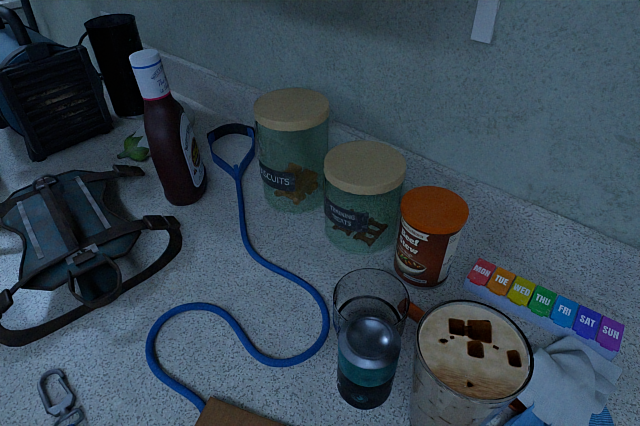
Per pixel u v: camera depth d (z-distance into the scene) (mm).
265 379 447
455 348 313
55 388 439
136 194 701
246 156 748
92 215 582
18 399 429
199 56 895
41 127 732
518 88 472
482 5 446
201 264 577
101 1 1088
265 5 682
